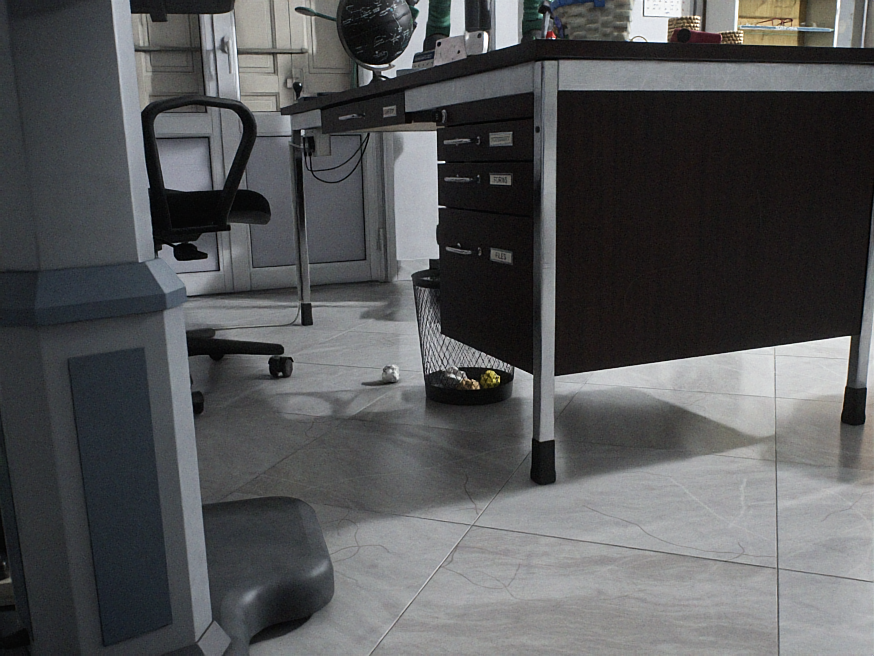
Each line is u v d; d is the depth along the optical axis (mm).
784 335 1684
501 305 1596
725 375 2228
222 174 3668
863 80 1622
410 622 1090
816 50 1534
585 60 1392
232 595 1021
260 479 1592
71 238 746
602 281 1497
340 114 2378
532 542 1304
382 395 2132
